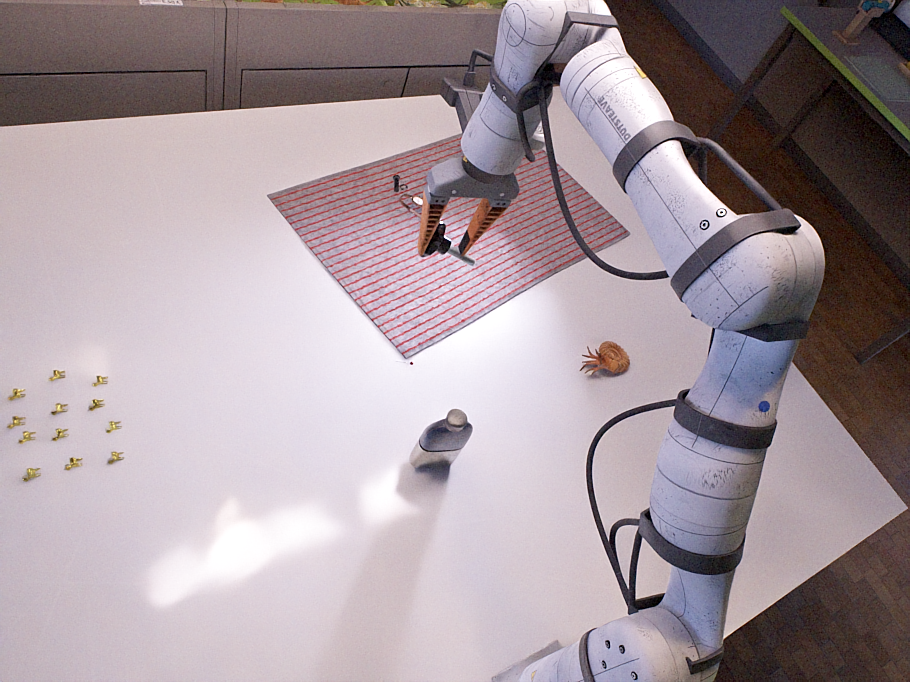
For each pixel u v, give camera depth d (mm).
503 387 1233
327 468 1045
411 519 1042
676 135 571
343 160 1430
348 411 1110
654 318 1457
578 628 1028
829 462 1382
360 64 1588
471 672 946
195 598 891
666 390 1353
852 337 2873
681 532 624
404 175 1456
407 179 1452
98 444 960
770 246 511
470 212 1456
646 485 1211
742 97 2971
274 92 1546
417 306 1269
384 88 1677
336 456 1060
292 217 1295
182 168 1283
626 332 1408
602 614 1052
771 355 588
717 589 662
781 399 1440
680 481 612
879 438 2579
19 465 914
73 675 806
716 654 685
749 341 601
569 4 641
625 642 691
